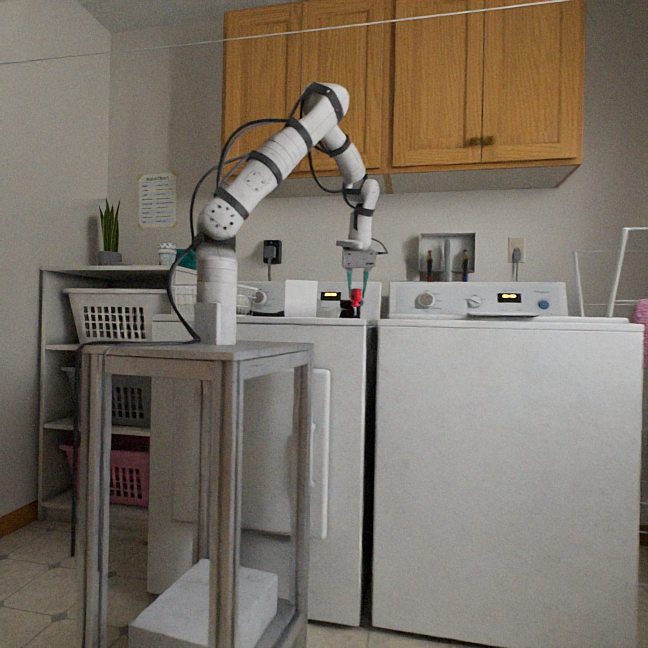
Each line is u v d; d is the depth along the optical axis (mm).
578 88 1635
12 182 1809
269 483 1293
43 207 1963
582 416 1165
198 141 2260
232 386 775
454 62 1707
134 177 2334
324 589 1293
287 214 2162
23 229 1865
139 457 1845
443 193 2013
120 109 2353
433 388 1242
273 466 1291
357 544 1274
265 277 2184
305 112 1129
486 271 1973
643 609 1417
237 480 798
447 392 1235
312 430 1236
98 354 867
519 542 1195
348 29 1792
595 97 1887
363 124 1784
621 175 1865
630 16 1861
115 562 1622
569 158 1630
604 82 1880
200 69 2260
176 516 1353
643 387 1845
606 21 1880
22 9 1837
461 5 1706
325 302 1889
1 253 1767
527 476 1191
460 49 1706
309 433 1179
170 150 2292
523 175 1771
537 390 1187
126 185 2343
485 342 1215
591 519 1159
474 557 1218
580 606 1164
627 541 1142
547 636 1179
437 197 2018
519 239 1940
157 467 1404
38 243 1941
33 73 1896
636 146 1854
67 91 2083
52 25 1989
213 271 990
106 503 895
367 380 1365
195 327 999
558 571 1175
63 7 2049
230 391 776
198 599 1024
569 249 1905
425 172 1761
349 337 1281
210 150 2247
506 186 1915
